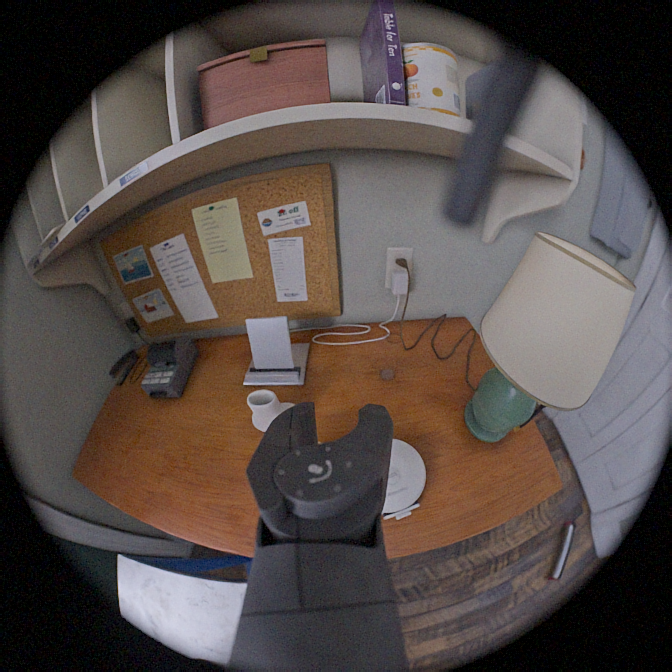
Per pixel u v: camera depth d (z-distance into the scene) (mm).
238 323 587
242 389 466
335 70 194
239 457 341
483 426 311
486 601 316
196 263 450
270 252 455
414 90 132
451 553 567
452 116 132
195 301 522
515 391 245
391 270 515
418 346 537
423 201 400
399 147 292
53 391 245
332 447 109
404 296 574
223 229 404
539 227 403
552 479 222
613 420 446
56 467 182
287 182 354
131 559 123
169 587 112
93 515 234
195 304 528
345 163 347
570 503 505
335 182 374
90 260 356
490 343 228
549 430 893
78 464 245
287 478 85
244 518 255
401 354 520
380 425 130
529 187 241
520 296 181
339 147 304
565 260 118
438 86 116
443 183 367
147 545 370
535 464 258
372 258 498
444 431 356
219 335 634
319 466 94
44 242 126
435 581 478
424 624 314
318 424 394
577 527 375
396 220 434
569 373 135
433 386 438
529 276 167
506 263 495
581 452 622
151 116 154
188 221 377
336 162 345
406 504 243
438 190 380
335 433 377
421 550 205
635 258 285
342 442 113
